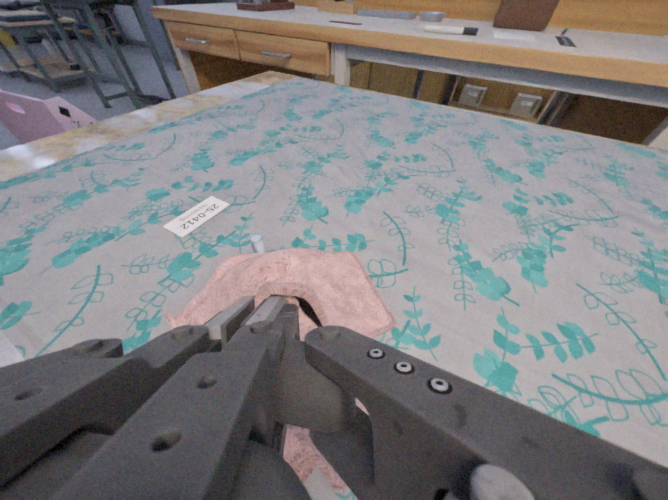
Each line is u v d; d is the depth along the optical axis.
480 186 0.334
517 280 0.228
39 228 0.257
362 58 0.757
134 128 0.430
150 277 0.219
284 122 0.465
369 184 0.330
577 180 0.351
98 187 0.308
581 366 0.177
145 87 3.121
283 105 0.527
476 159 0.386
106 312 0.195
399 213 0.290
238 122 0.459
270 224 0.270
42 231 0.254
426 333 0.191
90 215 0.272
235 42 0.913
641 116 0.707
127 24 4.651
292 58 0.838
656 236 0.275
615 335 0.194
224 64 1.336
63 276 0.217
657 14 0.759
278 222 0.273
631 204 0.315
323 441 0.051
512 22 0.781
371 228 0.271
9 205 0.280
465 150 0.406
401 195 0.314
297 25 0.761
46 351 0.174
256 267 0.113
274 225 0.270
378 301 0.203
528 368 0.175
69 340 0.180
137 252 0.238
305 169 0.351
